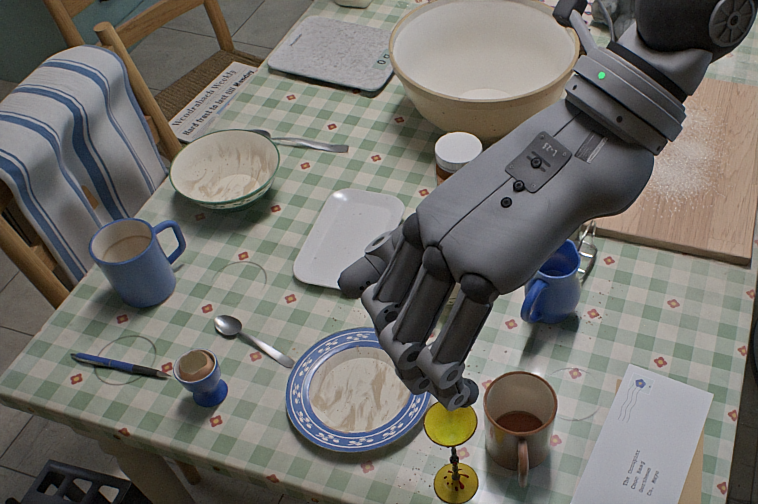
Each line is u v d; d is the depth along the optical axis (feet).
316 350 3.129
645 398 3.049
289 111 4.158
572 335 3.246
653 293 3.382
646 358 3.174
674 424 2.978
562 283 3.045
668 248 3.524
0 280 6.695
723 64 4.400
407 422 2.926
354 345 3.152
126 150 3.972
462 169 1.811
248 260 3.508
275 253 3.534
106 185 3.975
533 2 3.976
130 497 4.218
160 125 4.276
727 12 1.588
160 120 4.259
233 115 4.139
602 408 3.031
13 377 3.129
